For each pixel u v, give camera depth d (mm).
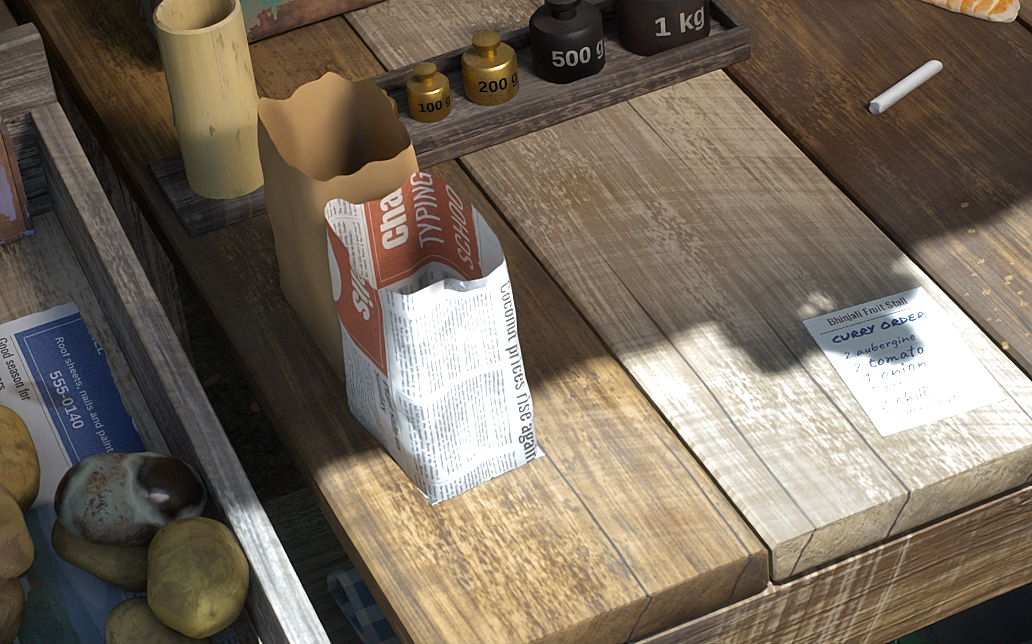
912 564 1447
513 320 1402
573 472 1449
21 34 1651
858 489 1417
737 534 1399
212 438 1497
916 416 1457
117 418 1607
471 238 1436
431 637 1361
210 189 1666
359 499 1448
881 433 1449
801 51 1753
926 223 1594
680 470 1442
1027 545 1480
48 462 1585
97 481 1456
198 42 1596
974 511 1444
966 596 1482
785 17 1787
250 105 1642
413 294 1359
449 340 1391
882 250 1578
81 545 1492
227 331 1578
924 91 1703
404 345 1381
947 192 1617
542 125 1707
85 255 1651
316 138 1549
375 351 1411
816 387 1486
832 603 1436
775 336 1525
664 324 1543
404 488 1452
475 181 1681
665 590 1373
